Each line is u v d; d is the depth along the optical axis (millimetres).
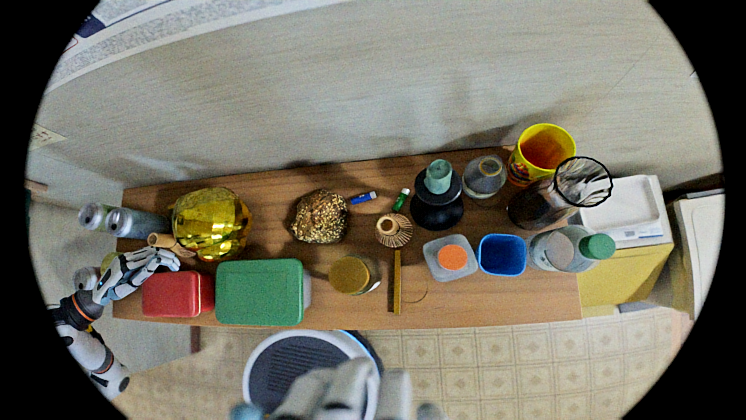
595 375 1067
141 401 1383
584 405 1043
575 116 439
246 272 486
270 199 611
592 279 742
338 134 472
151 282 544
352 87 347
